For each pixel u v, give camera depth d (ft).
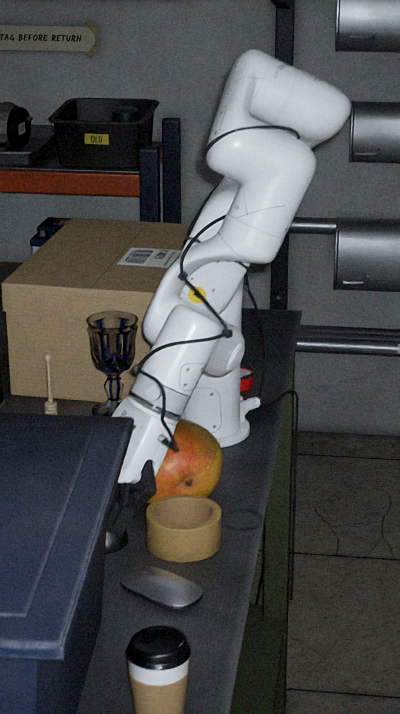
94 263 7.348
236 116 5.643
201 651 5.003
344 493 12.545
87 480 4.565
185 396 5.656
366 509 12.249
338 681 9.771
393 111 12.054
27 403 7.172
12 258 13.563
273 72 5.820
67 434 4.894
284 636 9.179
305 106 5.848
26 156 11.777
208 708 4.678
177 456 5.844
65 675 4.230
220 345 5.723
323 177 12.835
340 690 9.669
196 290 5.760
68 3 12.541
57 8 12.572
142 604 5.307
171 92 12.724
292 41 12.176
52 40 12.593
